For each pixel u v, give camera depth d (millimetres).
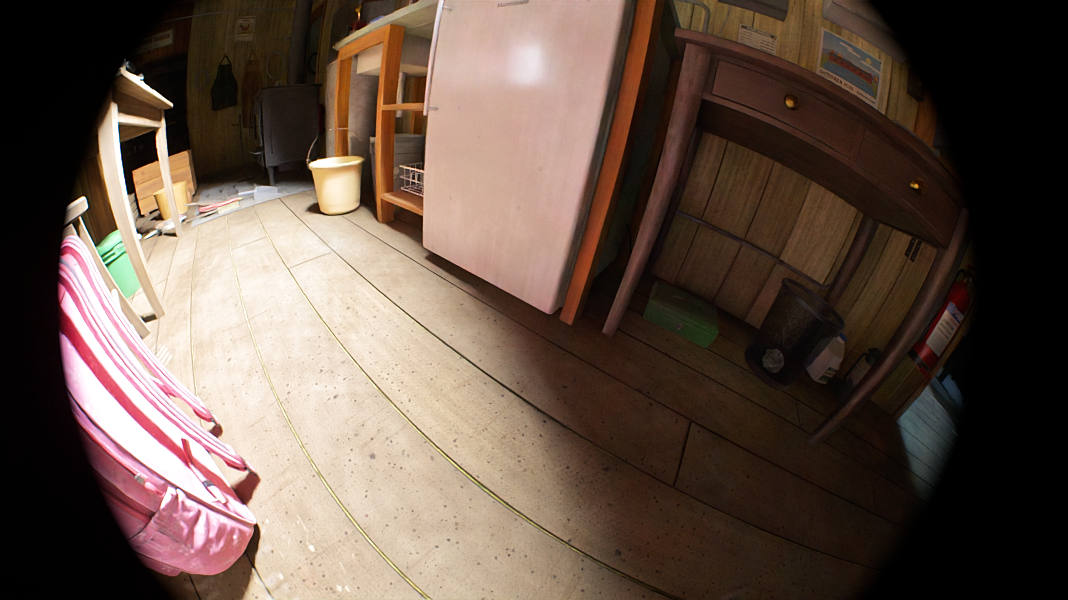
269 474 294
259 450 317
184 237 813
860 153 232
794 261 751
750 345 798
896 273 444
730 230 879
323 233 1010
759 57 270
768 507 341
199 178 2022
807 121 286
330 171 1033
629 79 430
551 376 606
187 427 167
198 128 1817
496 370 596
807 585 167
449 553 287
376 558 255
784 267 785
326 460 353
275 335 534
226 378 396
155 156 2139
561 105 481
